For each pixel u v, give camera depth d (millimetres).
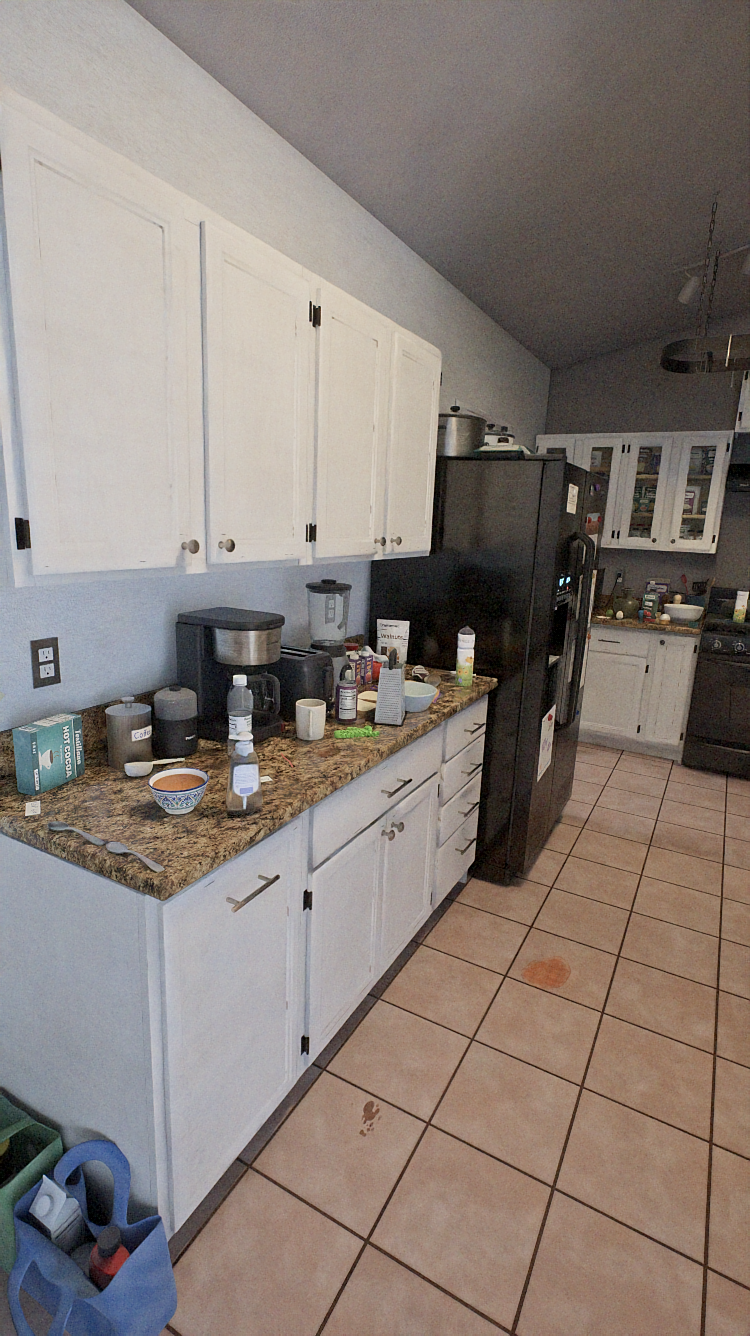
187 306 1344
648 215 2755
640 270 3290
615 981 2206
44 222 1050
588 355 4552
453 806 2362
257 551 1625
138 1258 1163
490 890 2719
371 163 2134
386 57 1717
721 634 3933
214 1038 1297
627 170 2403
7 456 1063
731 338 2759
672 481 4245
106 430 1206
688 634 4103
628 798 3699
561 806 3238
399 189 2298
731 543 4394
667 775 4068
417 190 2321
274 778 1494
